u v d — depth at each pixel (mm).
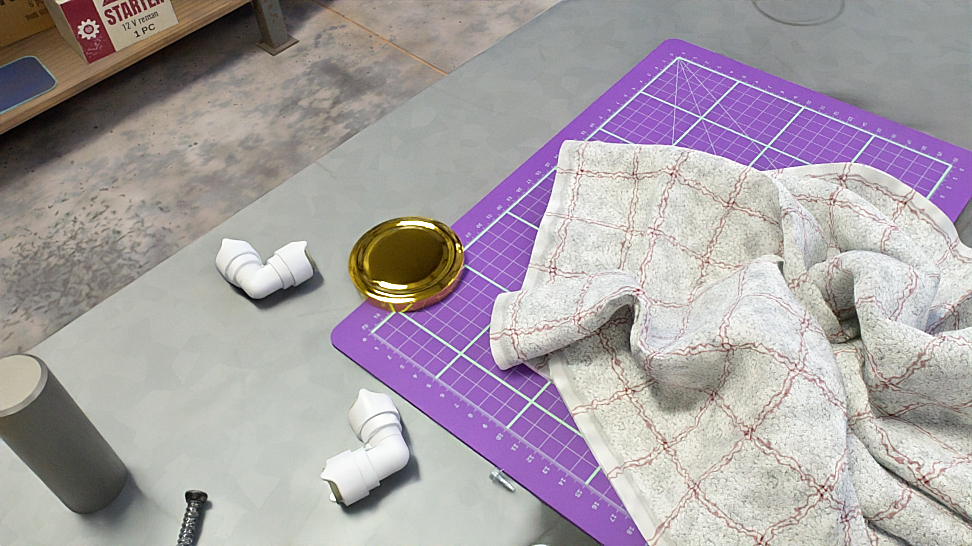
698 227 500
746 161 568
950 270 485
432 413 458
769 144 577
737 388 411
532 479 429
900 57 634
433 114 628
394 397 470
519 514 421
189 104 2074
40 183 1921
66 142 2011
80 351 506
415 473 439
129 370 495
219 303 523
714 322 411
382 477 426
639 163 525
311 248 548
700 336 408
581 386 453
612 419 443
